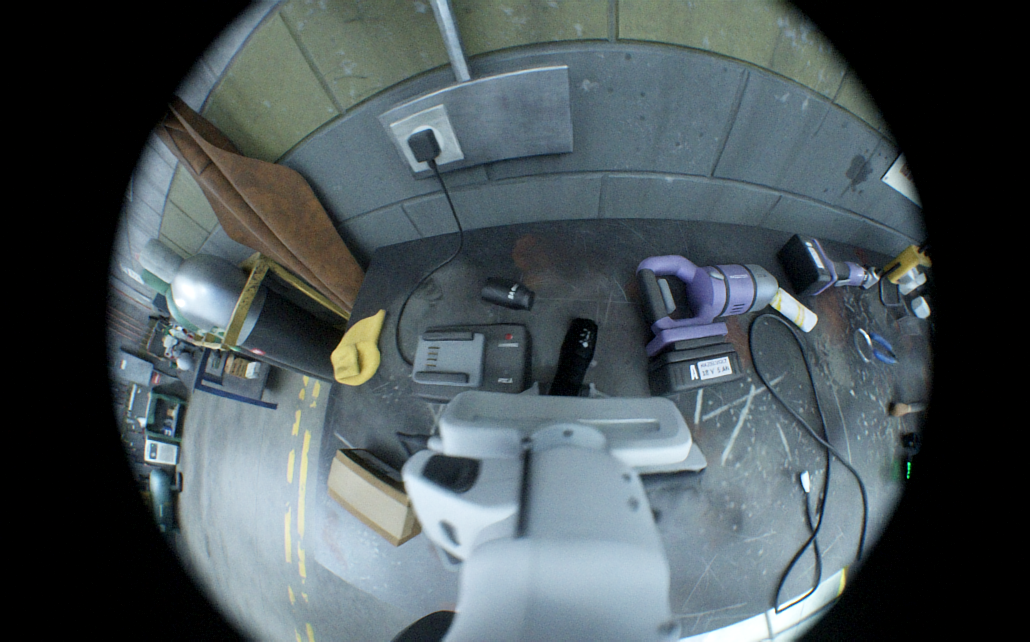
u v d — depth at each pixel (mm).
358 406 353
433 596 206
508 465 98
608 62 185
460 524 83
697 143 257
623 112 244
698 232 380
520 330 309
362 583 215
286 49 108
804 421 201
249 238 367
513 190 390
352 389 369
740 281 246
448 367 288
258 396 1298
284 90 159
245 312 428
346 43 137
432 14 132
